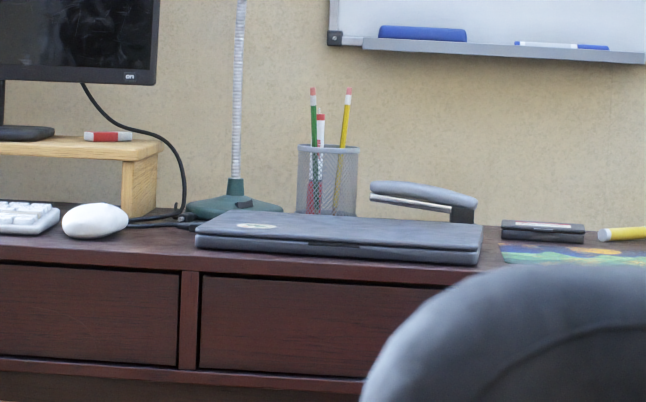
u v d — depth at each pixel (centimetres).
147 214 203.1
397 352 62.3
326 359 167.5
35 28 197.6
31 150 191.7
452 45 208.0
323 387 167.0
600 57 206.9
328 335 167.3
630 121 214.9
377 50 216.2
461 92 216.1
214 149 219.1
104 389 170.7
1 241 170.3
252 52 217.4
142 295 168.2
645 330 60.4
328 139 217.9
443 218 218.0
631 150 215.3
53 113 220.1
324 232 172.9
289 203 219.2
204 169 219.5
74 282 168.5
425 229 180.4
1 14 197.8
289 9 216.4
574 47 208.7
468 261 167.7
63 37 197.4
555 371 59.6
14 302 169.2
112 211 176.0
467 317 61.1
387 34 209.3
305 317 167.2
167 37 217.9
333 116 217.6
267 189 219.2
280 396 169.5
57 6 197.3
